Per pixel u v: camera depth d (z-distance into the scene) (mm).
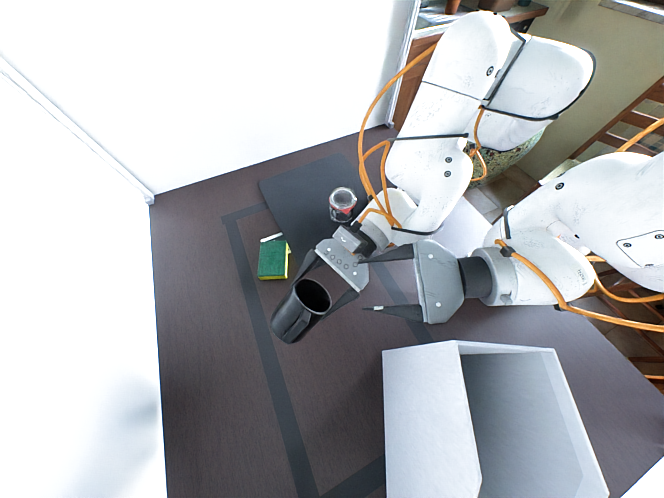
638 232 180
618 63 1251
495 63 222
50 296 320
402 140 295
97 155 533
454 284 276
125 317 431
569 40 1383
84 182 469
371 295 530
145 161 607
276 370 455
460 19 222
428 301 280
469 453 158
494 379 248
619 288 1108
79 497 264
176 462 387
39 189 369
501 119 422
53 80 422
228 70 525
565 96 254
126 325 425
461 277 275
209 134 622
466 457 161
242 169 751
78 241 399
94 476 285
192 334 491
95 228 448
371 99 758
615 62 1259
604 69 1304
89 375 328
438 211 298
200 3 424
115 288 436
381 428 407
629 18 1165
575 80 244
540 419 190
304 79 614
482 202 1738
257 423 412
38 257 326
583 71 241
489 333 486
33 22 364
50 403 273
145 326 470
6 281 279
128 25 408
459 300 272
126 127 529
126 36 418
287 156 781
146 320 480
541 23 1464
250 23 476
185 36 451
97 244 437
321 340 482
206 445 398
